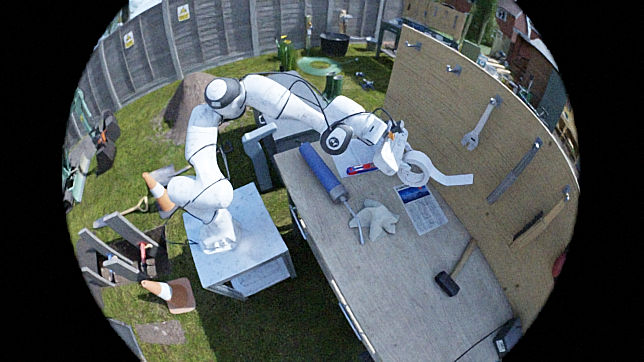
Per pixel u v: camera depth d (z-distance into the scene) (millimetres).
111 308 831
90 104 2083
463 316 517
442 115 709
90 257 1059
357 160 947
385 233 735
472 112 577
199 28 2732
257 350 1028
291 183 854
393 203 817
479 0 7561
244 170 1961
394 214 779
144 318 952
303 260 1480
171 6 2056
